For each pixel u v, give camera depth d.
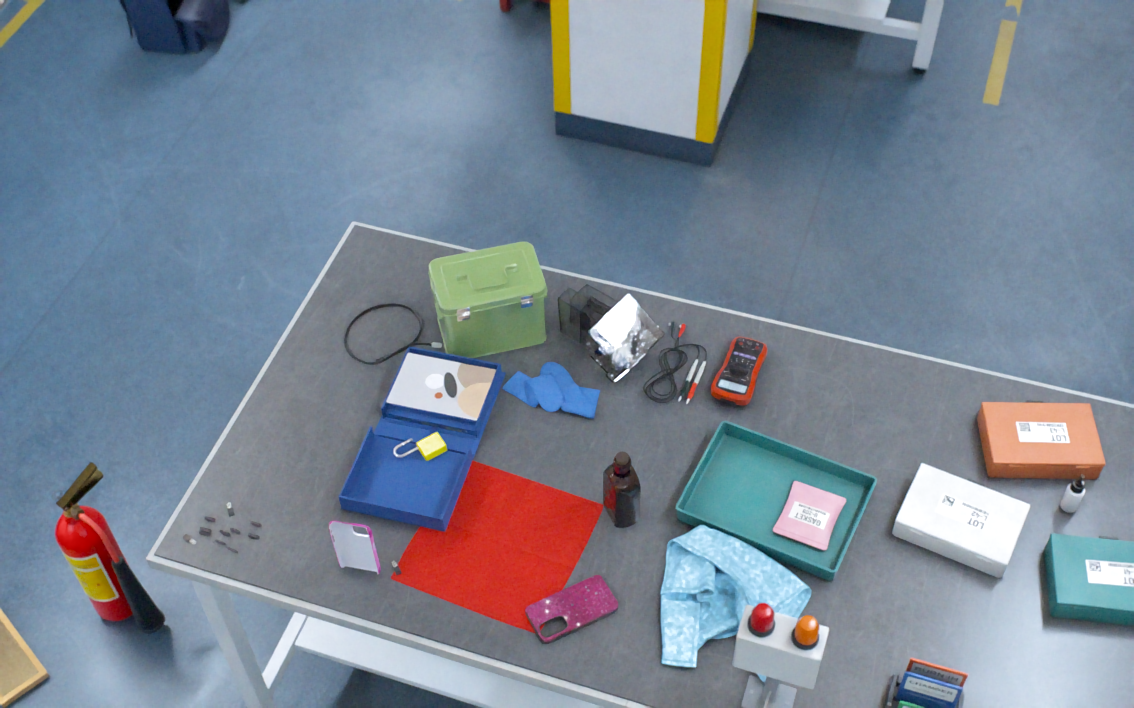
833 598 2.418
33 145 4.500
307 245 4.181
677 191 4.285
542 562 2.479
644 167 4.357
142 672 3.302
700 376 2.729
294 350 2.808
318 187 4.339
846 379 2.723
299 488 2.595
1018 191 4.245
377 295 2.897
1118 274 4.019
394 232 3.017
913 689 2.216
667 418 2.674
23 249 4.203
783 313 3.959
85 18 4.919
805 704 2.295
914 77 4.595
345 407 2.712
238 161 4.425
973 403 2.677
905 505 2.476
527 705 2.994
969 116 4.466
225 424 3.763
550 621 2.405
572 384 2.726
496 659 2.365
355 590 2.454
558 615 2.396
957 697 2.190
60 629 3.381
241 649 2.826
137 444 3.728
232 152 4.453
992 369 3.811
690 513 2.489
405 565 2.482
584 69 4.223
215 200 4.315
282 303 4.035
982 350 3.854
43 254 4.187
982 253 4.086
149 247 4.194
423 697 3.242
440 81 4.648
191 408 3.800
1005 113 4.471
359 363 2.782
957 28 4.751
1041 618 2.383
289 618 3.383
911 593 2.420
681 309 2.849
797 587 2.412
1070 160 4.325
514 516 2.542
